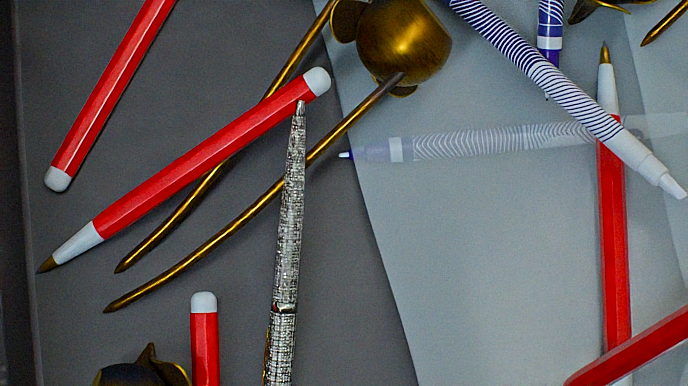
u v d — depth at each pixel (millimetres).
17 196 692
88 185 703
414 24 662
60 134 706
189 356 694
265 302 698
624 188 683
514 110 710
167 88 710
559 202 705
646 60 714
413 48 661
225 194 704
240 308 697
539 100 711
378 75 674
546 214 704
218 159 678
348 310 698
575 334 698
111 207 687
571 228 704
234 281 699
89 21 713
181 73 711
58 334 694
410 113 710
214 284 698
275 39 713
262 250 701
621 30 716
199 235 701
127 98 709
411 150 698
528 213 704
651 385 695
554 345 697
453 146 698
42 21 713
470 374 695
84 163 705
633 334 698
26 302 688
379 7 670
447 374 694
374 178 706
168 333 695
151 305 697
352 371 694
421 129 709
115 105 708
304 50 681
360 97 710
